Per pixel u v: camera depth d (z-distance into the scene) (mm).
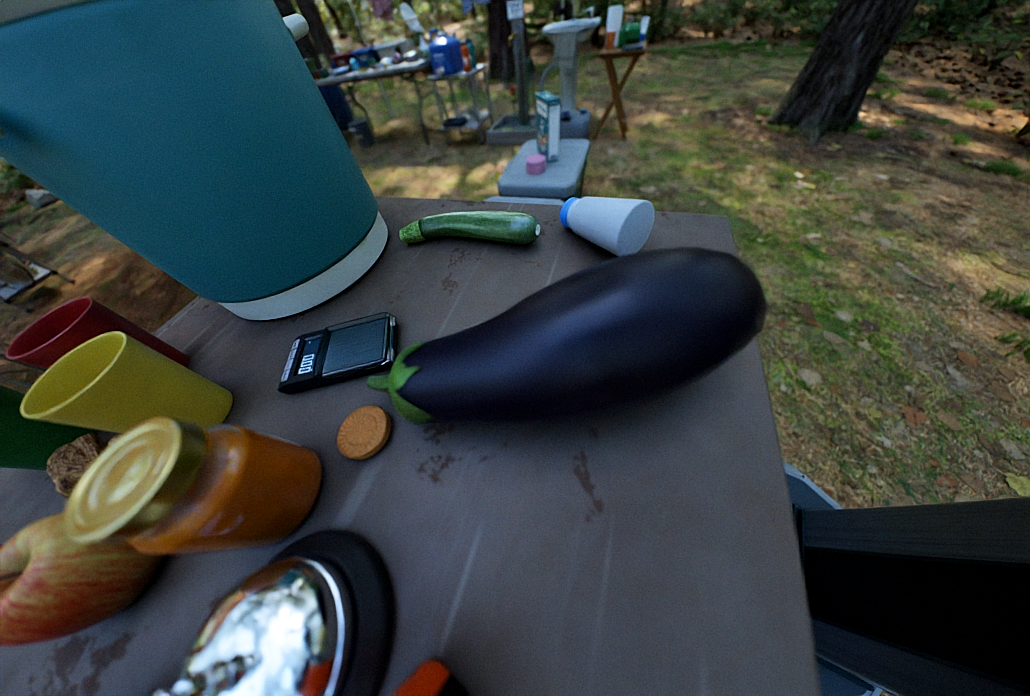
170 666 149
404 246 389
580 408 153
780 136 2196
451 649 143
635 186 1995
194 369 300
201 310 368
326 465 214
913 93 2446
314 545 166
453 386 165
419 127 3692
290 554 163
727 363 219
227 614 123
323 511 194
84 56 141
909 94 2444
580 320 144
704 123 2534
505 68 4572
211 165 202
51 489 231
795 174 1825
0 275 2096
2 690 147
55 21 130
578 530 168
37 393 175
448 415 176
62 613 135
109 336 201
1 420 203
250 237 245
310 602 128
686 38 5160
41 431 225
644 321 138
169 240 223
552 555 162
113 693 143
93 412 173
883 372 969
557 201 1125
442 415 178
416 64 2501
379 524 184
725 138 2293
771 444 180
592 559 158
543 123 1282
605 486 180
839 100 1952
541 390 148
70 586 138
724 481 172
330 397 253
